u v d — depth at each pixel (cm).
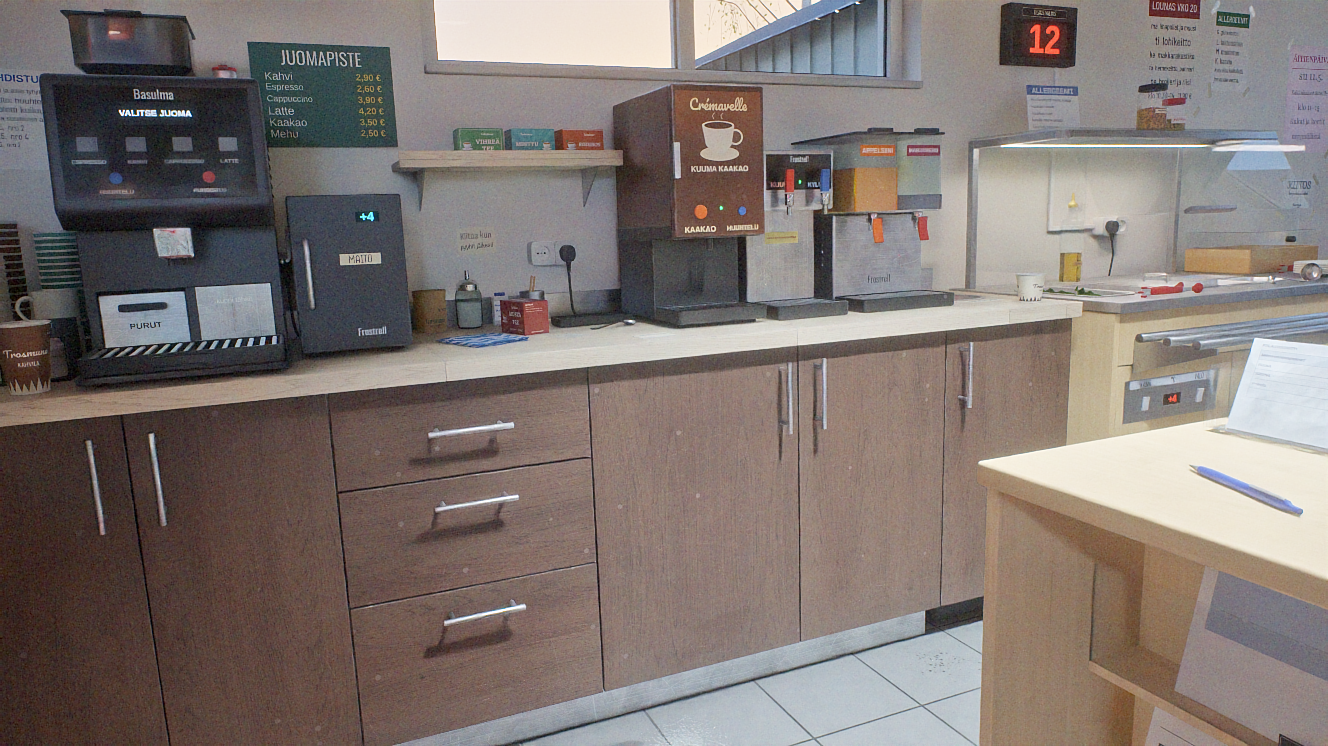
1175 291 243.6
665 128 201.6
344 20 210.4
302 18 206.8
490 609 184.6
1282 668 82.1
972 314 220.8
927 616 249.6
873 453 218.6
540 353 177.7
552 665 192.2
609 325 214.0
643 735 199.1
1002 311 224.6
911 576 229.4
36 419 145.0
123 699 159.1
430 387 172.9
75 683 155.7
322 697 173.4
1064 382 241.1
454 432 171.7
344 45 210.4
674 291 220.2
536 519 185.8
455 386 174.8
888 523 223.8
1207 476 81.4
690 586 203.2
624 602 197.0
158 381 158.4
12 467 147.2
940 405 224.9
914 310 229.0
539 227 236.6
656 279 217.8
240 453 160.9
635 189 222.4
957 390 226.4
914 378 220.3
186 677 162.8
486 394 177.6
